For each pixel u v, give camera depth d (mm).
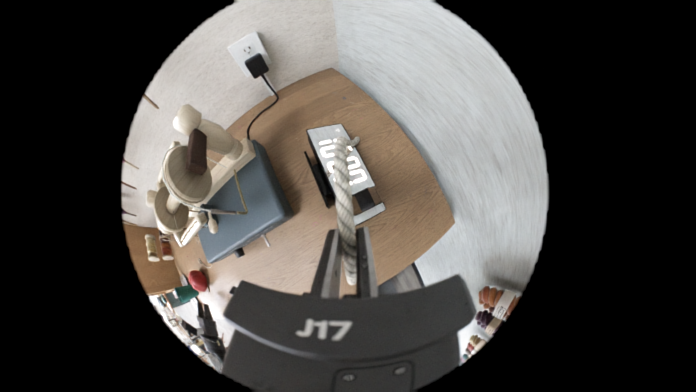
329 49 254
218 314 223
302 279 241
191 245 275
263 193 212
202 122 100
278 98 309
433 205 242
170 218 84
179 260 272
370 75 264
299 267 246
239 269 252
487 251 144
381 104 320
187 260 268
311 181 270
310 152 280
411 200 249
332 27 169
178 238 93
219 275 252
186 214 123
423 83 155
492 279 104
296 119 298
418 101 200
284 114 305
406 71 165
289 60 243
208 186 121
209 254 203
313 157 278
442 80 114
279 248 255
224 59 120
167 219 77
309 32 169
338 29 174
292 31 147
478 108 84
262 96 316
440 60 84
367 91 331
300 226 258
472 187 173
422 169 256
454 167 206
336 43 236
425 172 255
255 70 178
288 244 255
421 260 643
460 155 176
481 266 163
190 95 125
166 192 86
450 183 239
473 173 159
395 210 249
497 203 110
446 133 184
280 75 280
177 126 62
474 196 174
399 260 232
